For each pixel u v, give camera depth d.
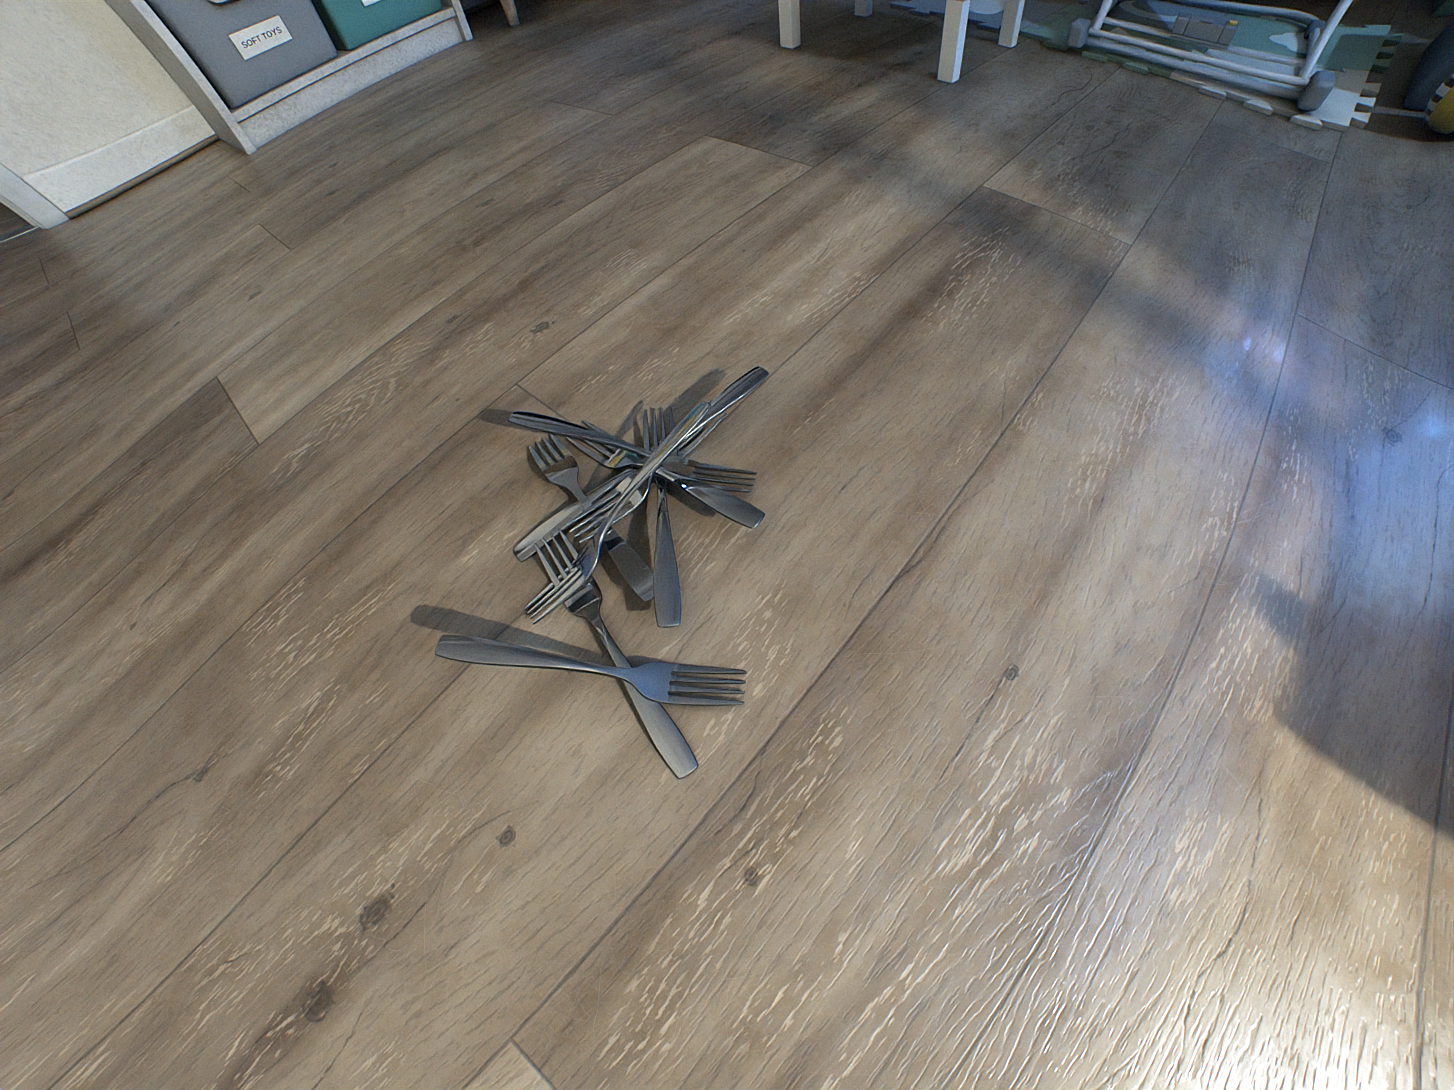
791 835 0.318
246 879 0.319
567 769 0.347
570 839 0.326
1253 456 0.416
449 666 0.388
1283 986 0.244
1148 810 0.301
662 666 0.371
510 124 0.859
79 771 0.363
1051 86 0.798
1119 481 0.416
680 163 0.717
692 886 0.308
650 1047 0.267
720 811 0.328
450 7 1.142
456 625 0.404
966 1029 0.258
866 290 0.549
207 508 0.489
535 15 1.263
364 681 0.387
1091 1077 0.237
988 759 0.328
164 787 0.353
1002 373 0.480
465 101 0.955
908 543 0.406
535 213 0.686
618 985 0.284
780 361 0.508
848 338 0.516
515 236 0.662
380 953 0.296
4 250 0.947
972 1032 0.257
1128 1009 0.251
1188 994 0.249
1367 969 0.243
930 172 0.660
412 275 0.646
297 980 0.288
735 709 0.358
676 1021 0.273
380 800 0.343
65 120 0.940
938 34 0.944
